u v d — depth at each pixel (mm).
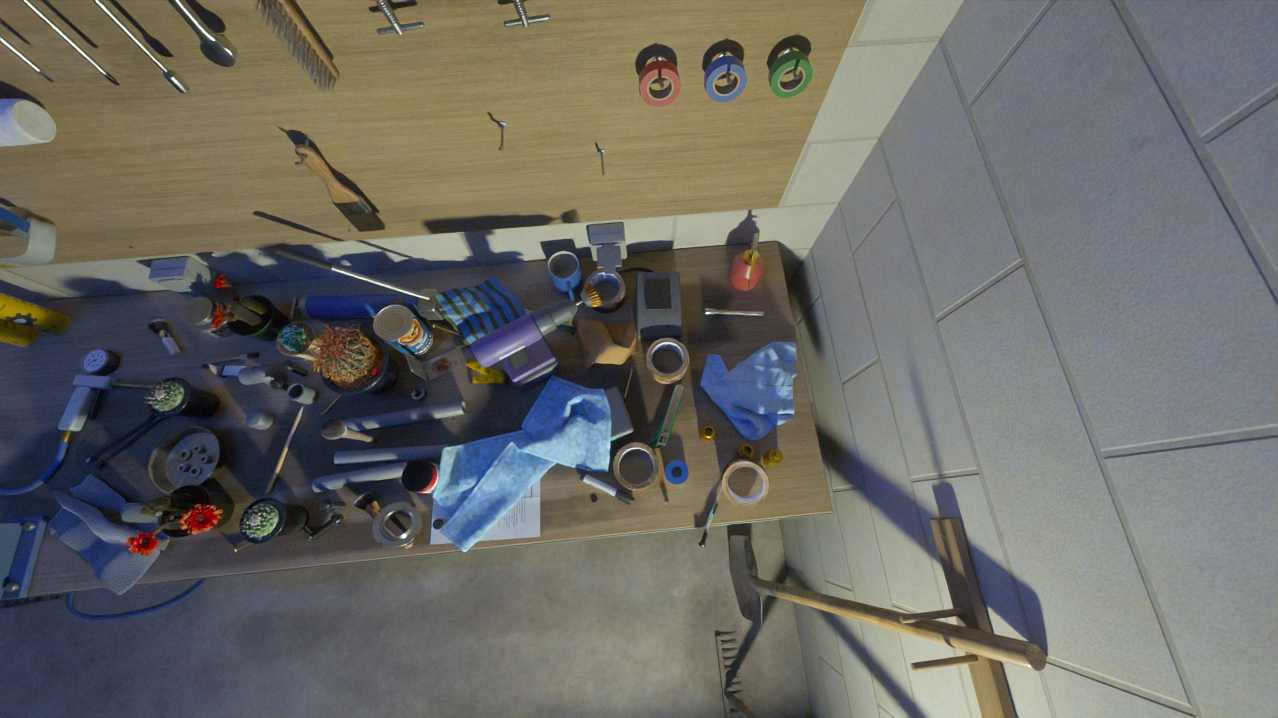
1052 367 611
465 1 618
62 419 1104
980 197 706
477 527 1051
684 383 1171
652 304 1168
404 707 1720
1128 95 493
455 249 1191
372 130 797
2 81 659
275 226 1007
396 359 1183
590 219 1091
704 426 1109
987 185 691
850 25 702
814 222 1233
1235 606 441
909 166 870
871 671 1211
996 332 699
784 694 1743
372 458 1080
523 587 1845
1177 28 446
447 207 1003
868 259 1044
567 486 1093
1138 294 501
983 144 692
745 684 1752
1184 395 467
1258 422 413
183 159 816
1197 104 436
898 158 901
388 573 1856
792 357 1186
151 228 975
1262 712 428
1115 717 568
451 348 1193
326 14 617
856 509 1214
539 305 1232
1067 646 626
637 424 1139
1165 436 487
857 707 1318
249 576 1848
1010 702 730
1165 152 465
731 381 1141
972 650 736
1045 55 582
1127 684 550
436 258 1221
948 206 776
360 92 728
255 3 596
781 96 757
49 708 1709
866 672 1241
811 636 1654
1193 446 463
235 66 670
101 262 1101
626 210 1072
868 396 1099
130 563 1027
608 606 1827
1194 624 476
